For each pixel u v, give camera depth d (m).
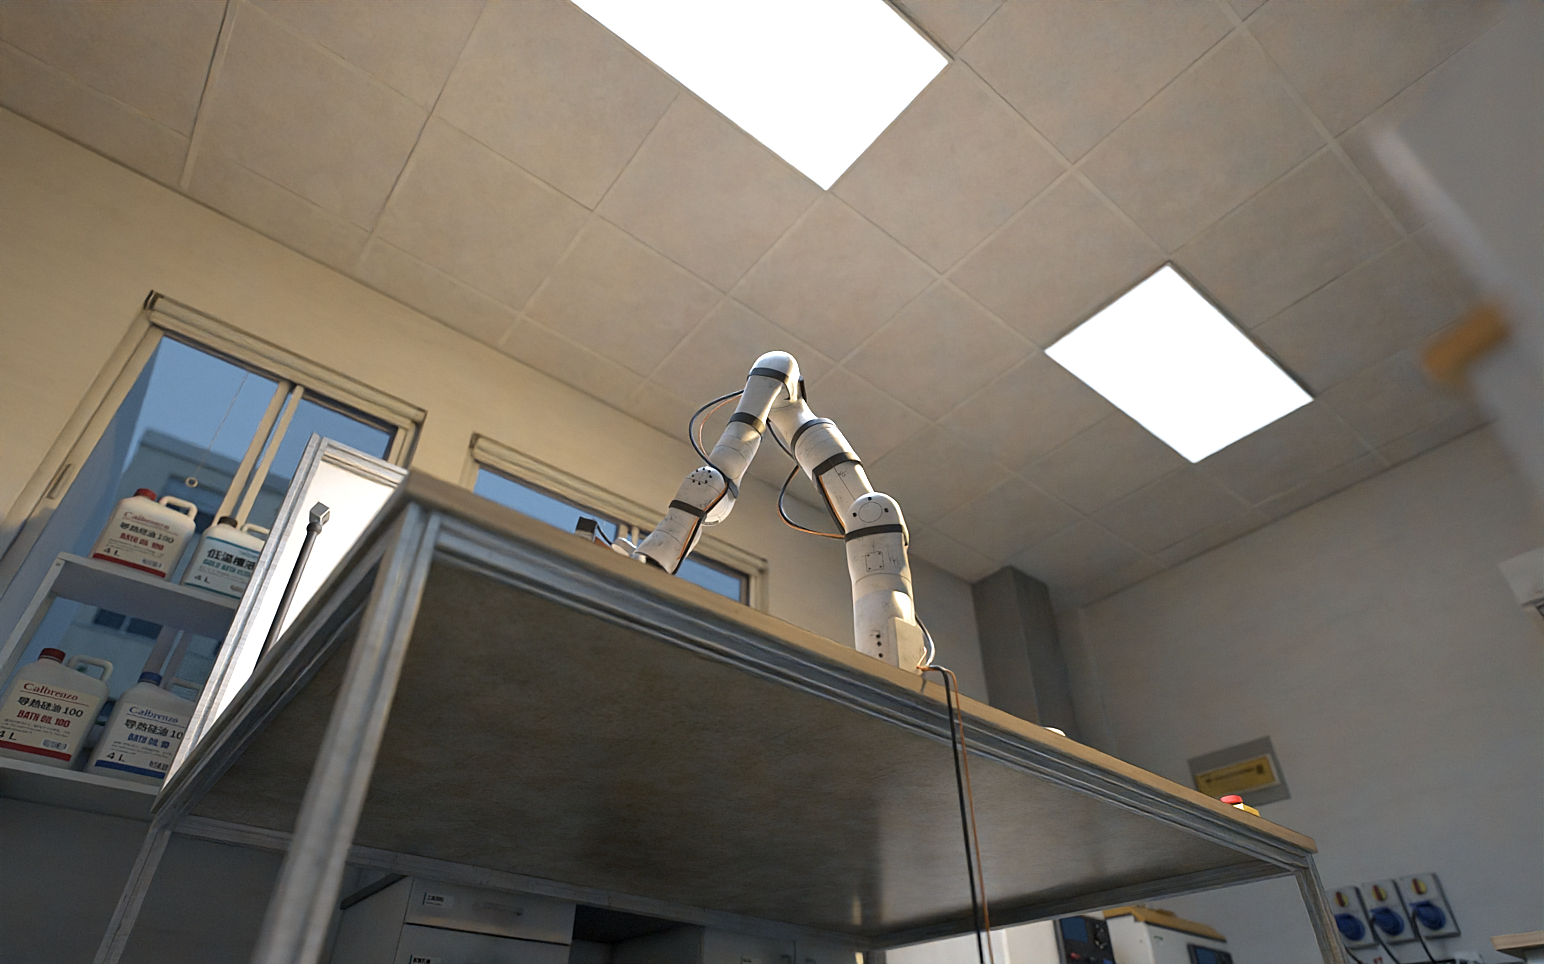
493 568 0.850
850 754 1.338
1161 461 4.211
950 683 4.574
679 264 3.299
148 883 1.536
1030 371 3.733
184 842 2.216
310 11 2.573
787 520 1.480
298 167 2.987
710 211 3.110
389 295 3.429
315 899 0.620
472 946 2.004
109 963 1.457
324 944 2.302
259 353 2.999
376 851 1.793
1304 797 3.990
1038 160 2.934
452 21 2.591
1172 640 4.804
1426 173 0.228
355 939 2.179
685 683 1.138
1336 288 3.355
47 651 2.085
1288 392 3.797
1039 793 1.476
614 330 3.571
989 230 3.161
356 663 0.720
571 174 2.997
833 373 3.756
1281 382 3.748
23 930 1.959
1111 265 3.280
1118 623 5.118
